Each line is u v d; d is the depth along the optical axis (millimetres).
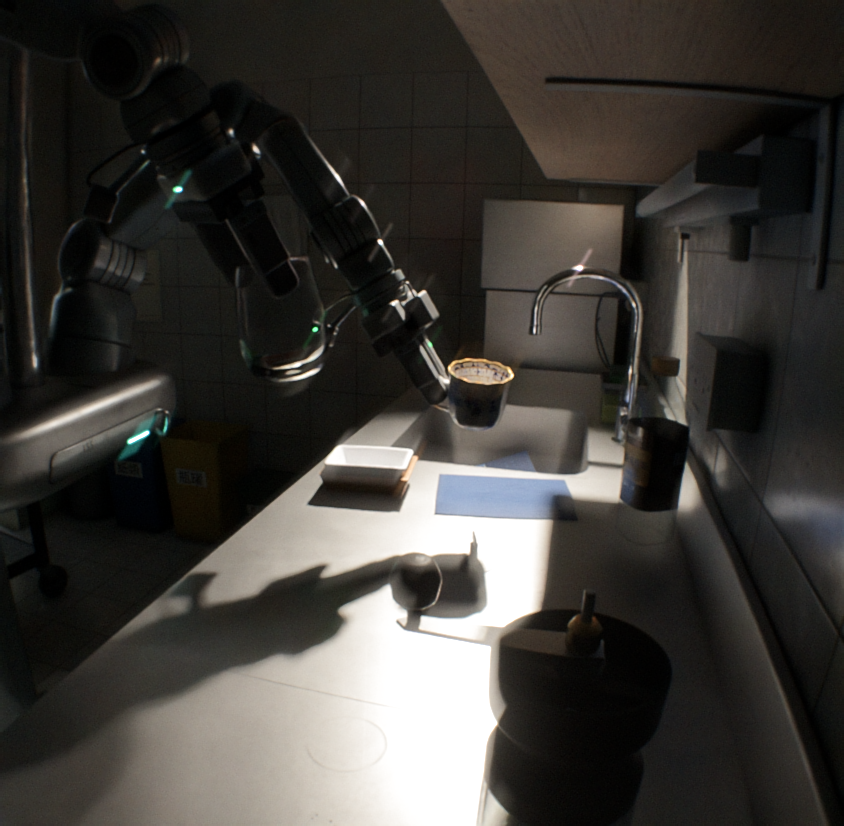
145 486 2626
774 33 272
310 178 773
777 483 480
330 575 699
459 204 2309
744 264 633
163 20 453
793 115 439
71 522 2743
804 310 444
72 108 2588
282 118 815
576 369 1883
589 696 323
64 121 2595
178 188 521
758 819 362
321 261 2493
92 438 797
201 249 2606
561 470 1449
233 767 425
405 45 2200
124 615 2076
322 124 2351
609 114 522
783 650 417
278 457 2765
